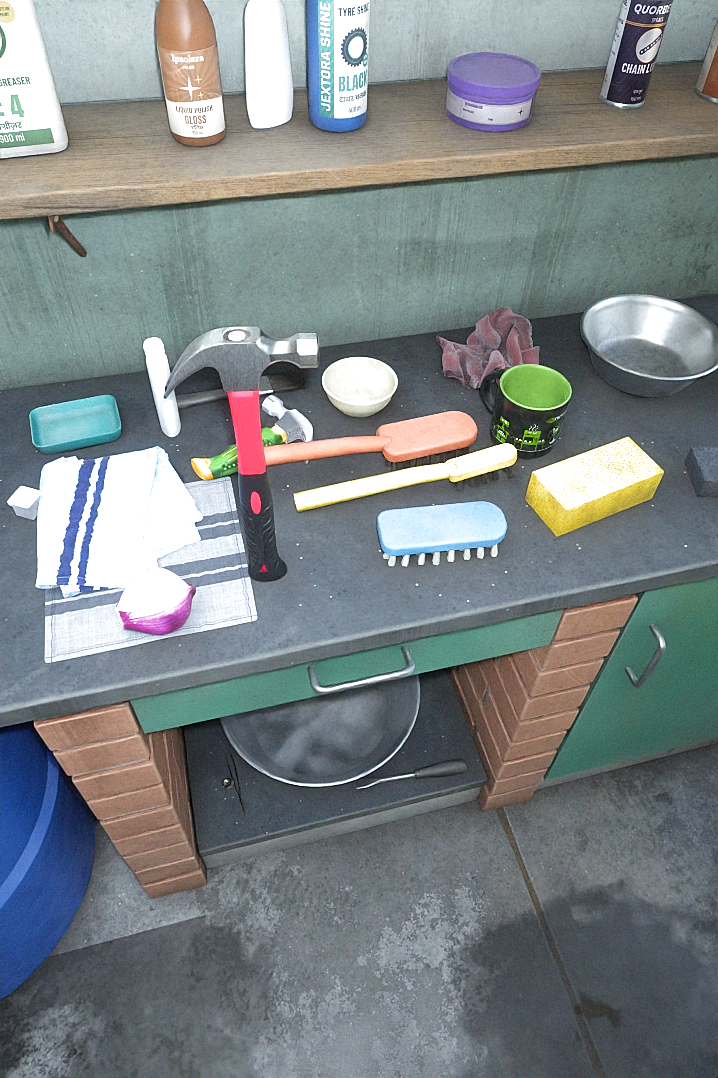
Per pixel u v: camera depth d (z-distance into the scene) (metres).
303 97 0.866
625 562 0.907
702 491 0.970
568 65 0.943
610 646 1.108
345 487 0.929
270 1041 1.293
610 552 0.916
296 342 0.636
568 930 1.417
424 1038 1.302
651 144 0.825
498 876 1.475
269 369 1.121
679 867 1.496
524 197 1.064
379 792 1.442
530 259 1.144
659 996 1.353
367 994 1.342
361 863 1.483
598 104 0.878
